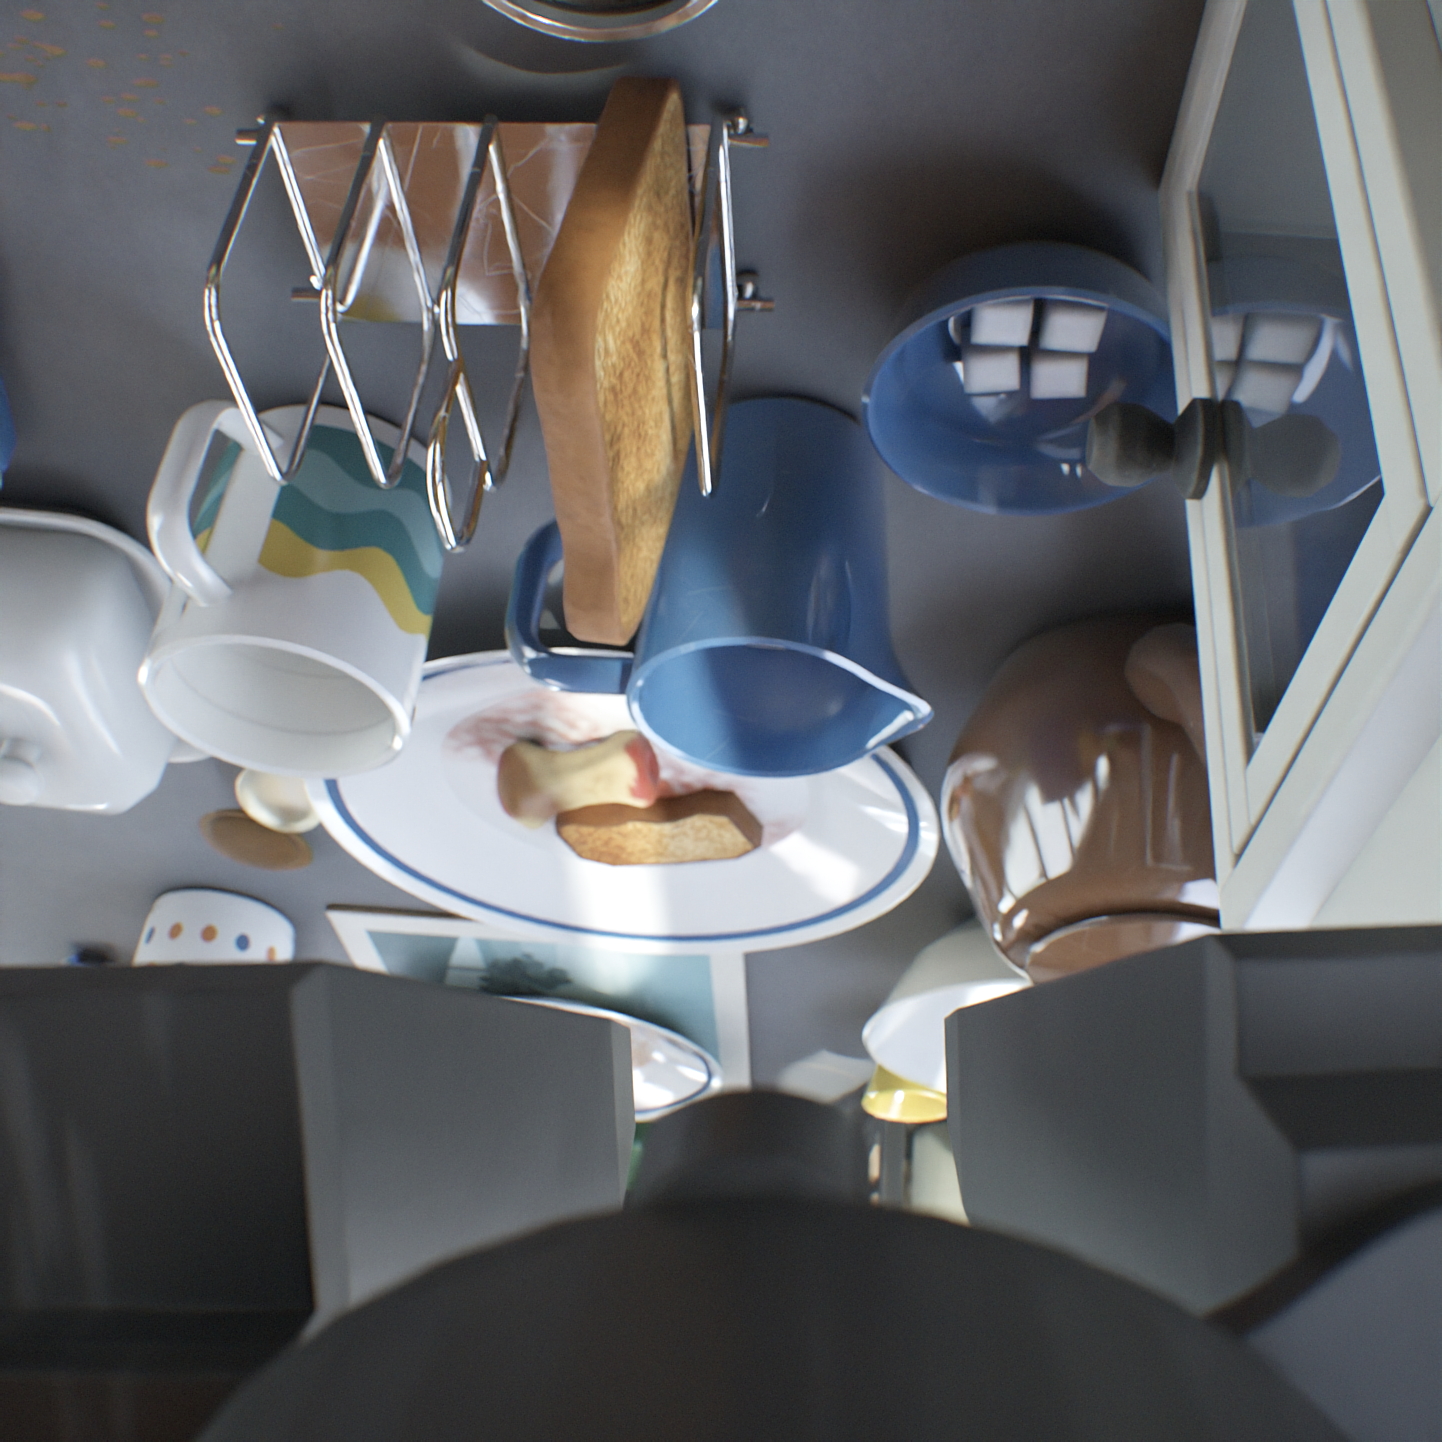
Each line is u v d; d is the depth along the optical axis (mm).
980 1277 55
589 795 655
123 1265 85
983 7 380
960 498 469
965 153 416
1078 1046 110
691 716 502
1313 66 279
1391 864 263
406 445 441
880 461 504
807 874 741
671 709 497
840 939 830
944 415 472
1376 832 263
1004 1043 129
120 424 536
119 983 86
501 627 618
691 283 367
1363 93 250
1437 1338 68
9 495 574
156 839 803
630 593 402
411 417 446
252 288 478
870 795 669
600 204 348
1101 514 532
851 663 446
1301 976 81
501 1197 116
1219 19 361
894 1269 54
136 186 448
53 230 465
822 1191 60
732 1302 51
